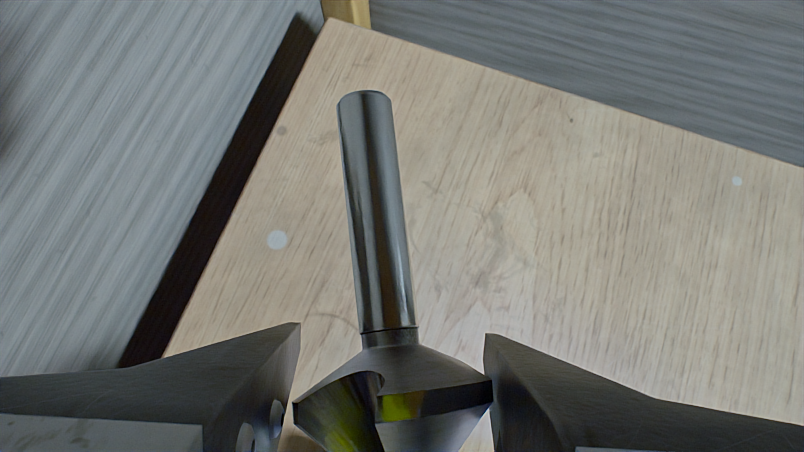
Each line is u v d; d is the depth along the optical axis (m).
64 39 0.277
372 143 0.124
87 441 0.059
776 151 0.576
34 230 0.301
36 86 0.271
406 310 0.117
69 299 0.349
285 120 0.458
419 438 0.101
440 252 0.425
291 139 0.453
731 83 0.515
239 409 0.076
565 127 0.453
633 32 0.502
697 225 0.428
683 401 0.392
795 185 0.436
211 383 0.078
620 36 0.512
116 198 0.360
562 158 0.445
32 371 0.339
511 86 0.464
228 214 0.531
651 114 0.594
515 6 0.525
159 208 0.412
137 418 0.067
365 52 0.475
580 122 0.454
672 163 0.443
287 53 0.533
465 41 0.597
